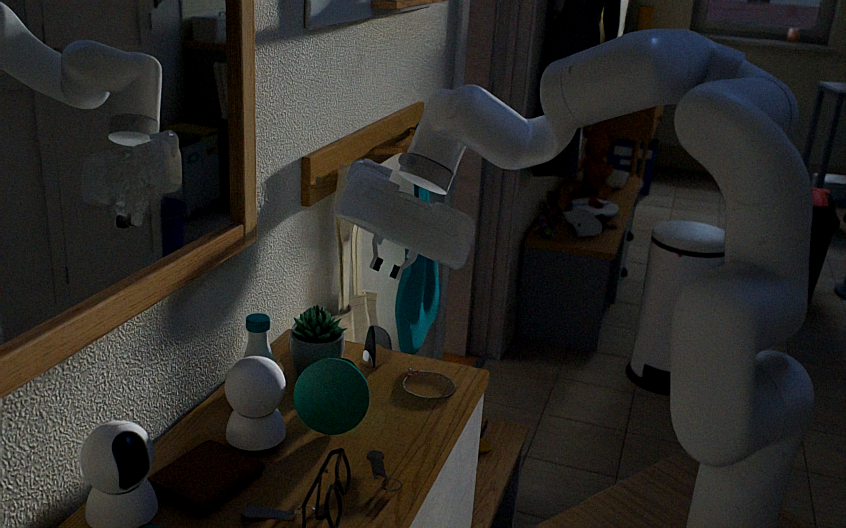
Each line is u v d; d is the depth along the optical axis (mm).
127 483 923
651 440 3027
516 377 3400
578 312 3623
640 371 3427
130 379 1063
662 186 6278
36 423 911
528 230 3741
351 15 1492
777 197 853
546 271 3608
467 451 1305
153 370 1108
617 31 4085
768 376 899
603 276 3536
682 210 5729
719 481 957
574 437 3013
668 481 1264
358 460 1103
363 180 1201
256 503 1009
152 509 955
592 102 990
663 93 951
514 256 3516
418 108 1919
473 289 3448
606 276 3531
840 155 6427
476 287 3449
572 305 3621
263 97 1265
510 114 1153
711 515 973
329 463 1093
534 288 3651
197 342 1203
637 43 937
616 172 4513
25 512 918
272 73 1279
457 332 3493
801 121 6435
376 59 1673
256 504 1007
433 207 1205
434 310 2103
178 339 1154
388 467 1093
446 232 1208
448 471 1196
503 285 3408
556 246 3547
